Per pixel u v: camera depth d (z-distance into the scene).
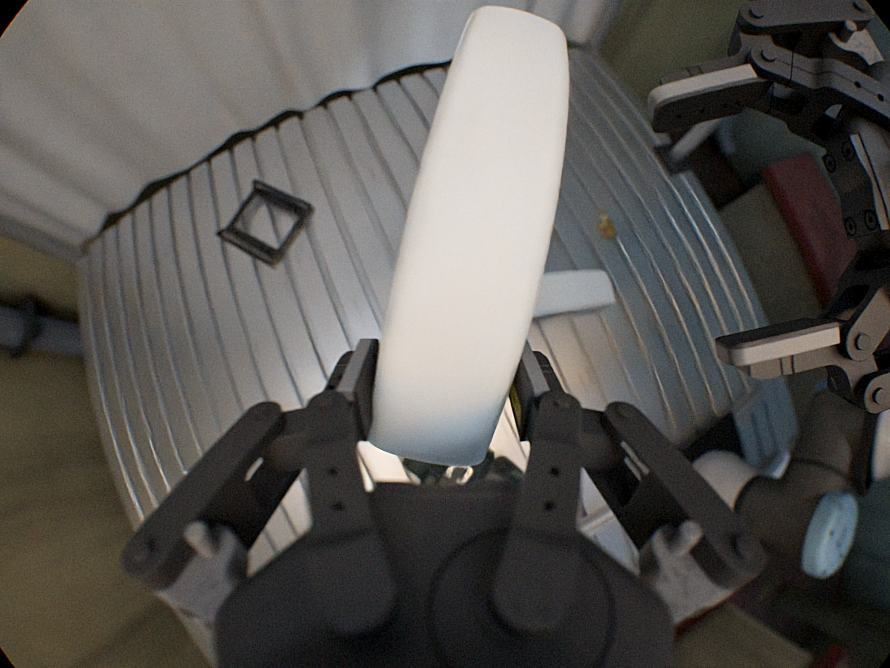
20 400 0.421
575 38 0.481
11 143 0.165
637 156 0.450
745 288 0.430
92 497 0.542
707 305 0.421
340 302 0.394
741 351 0.074
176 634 0.545
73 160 0.259
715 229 0.441
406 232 0.099
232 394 0.372
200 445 0.365
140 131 0.300
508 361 0.105
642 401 0.396
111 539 0.537
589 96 0.464
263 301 0.390
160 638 0.491
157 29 0.203
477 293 0.097
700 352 0.410
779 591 1.003
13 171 0.194
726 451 0.365
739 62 0.060
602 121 0.456
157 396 0.364
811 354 0.064
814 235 0.777
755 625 0.618
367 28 0.340
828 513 0.162
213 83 0.317
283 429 0.085
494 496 0.064
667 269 0.424
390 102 0.440
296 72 0.356
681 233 0.435
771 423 0.404
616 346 0.404
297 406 0.375
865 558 0.870
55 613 0.276
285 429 0.085
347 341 0.389
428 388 0.105
